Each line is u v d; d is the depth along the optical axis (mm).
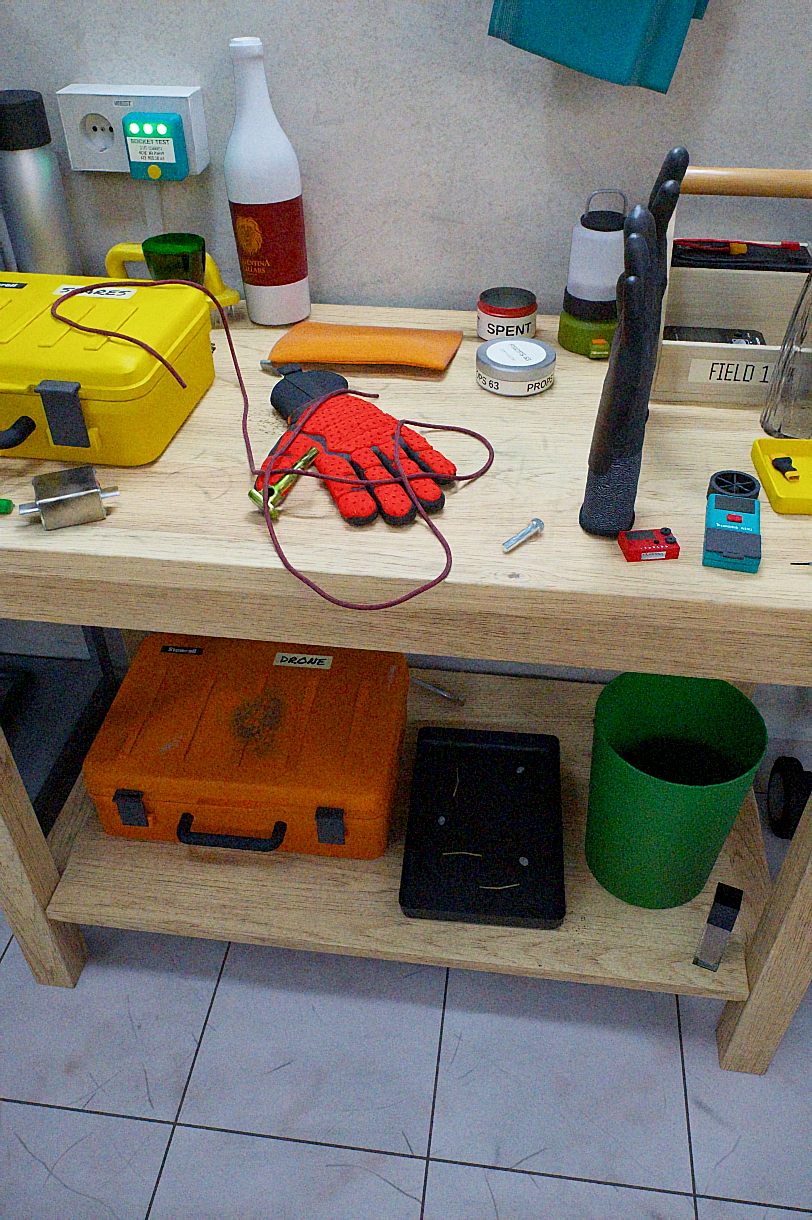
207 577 774
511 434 921
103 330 849
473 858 1237
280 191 1023
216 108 1065
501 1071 1209
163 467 876
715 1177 1114
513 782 1335
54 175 1050
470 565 760
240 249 1069
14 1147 1141
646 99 1006
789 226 1066
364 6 985
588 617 750
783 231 1070
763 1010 1109
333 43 1010
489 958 1132
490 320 1064
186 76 1049
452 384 1003
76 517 799
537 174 1066
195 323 927
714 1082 1198
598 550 775
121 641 1612
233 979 1306
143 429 852
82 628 1573
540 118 1030
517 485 851
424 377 1015
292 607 820
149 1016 1266
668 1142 1144
